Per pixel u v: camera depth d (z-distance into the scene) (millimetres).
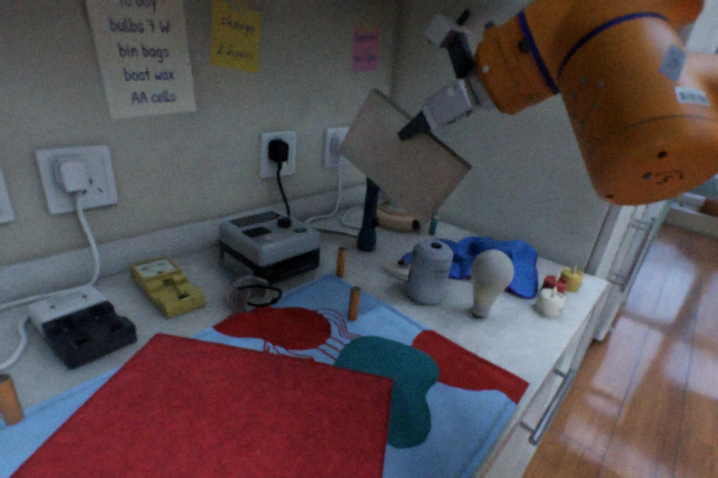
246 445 376
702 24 684
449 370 500
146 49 557
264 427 395
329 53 803
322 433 396
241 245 631
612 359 1996
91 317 502
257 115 728
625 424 1619
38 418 382
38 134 502
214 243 740
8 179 495
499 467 701
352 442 390
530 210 843
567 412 1645
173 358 467
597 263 787
